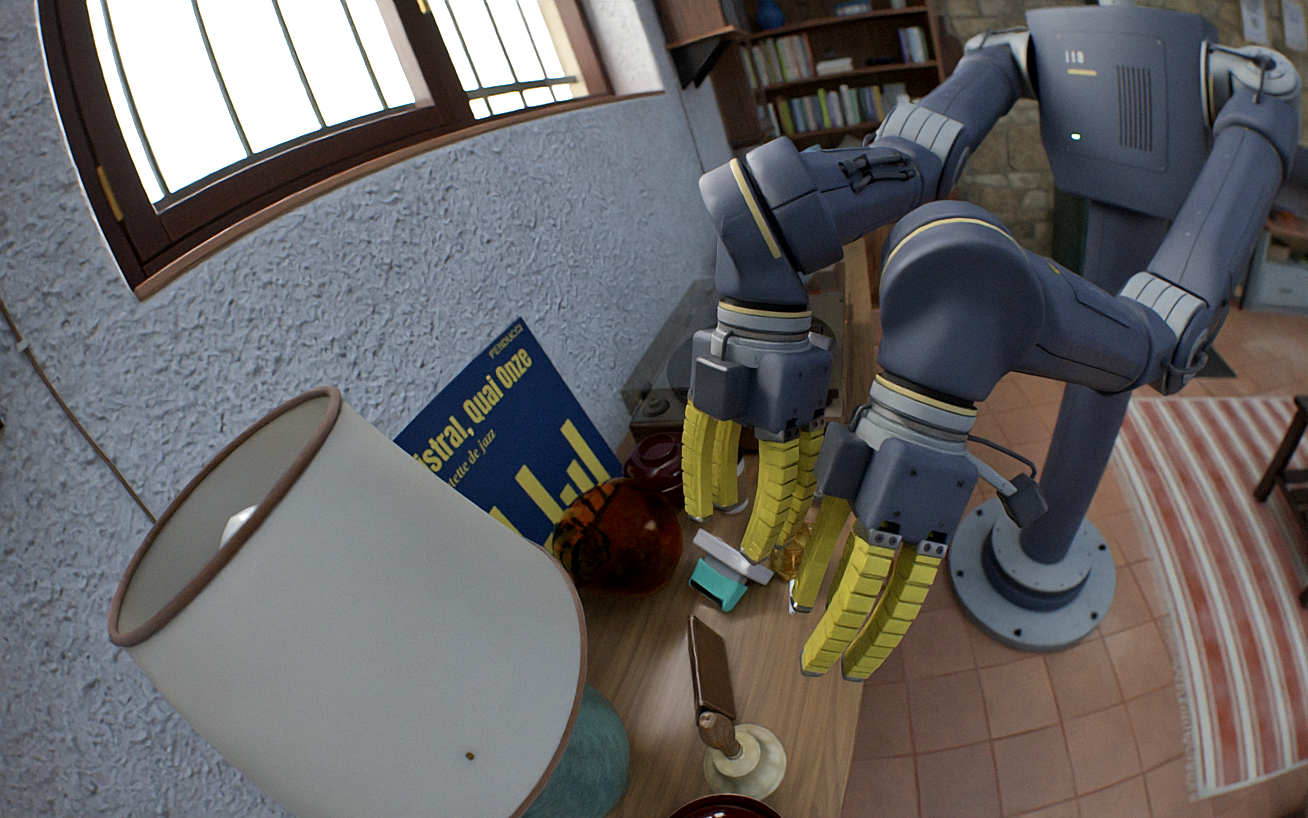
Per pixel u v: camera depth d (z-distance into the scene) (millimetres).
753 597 530
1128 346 234
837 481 247
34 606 114
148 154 293
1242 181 191
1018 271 170
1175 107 277
